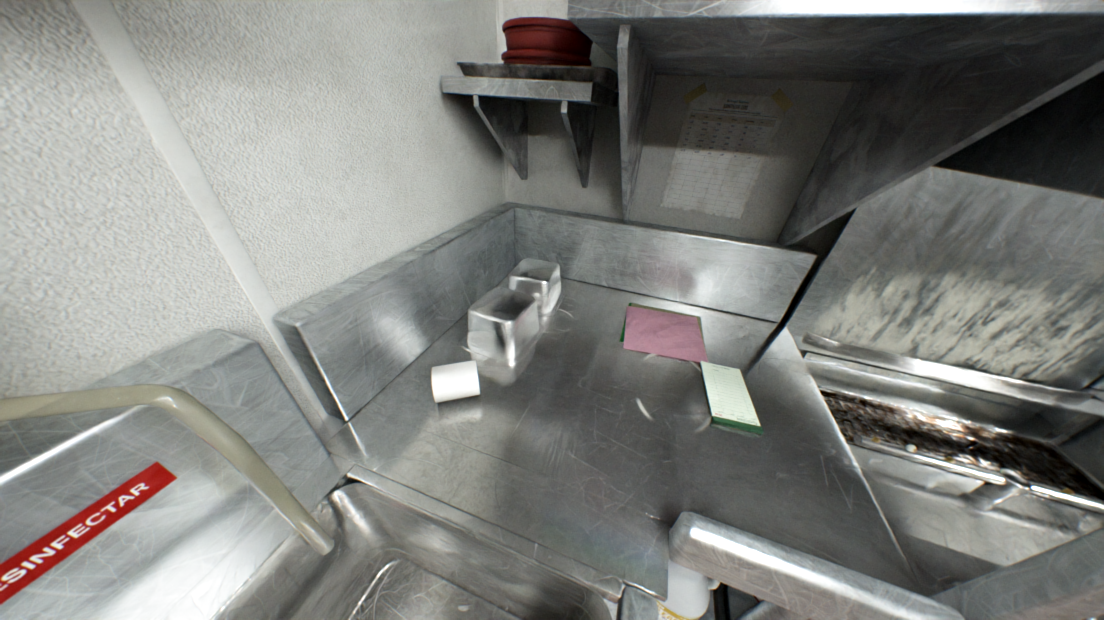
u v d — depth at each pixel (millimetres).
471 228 775
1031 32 279
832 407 841
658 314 881
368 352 545
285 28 386
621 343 767
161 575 320
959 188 624
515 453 507
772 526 438
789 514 452
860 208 691
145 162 306
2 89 234
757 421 581
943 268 699
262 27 365
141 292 323
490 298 723
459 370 566
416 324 650
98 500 267
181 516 325
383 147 555
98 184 283
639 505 451
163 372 308
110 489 272
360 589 554
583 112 714
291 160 424
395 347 606
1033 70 311
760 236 847
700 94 732
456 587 581
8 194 245
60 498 248
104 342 307
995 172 424
